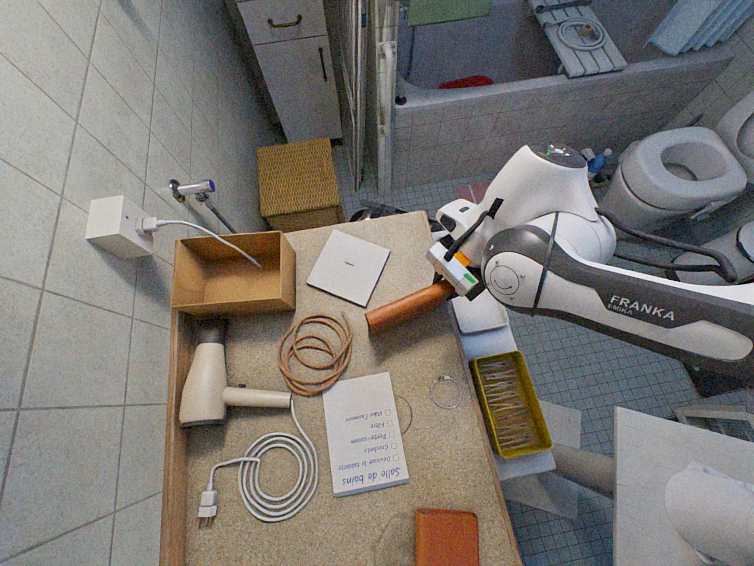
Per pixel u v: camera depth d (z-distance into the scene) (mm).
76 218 459
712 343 229
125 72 630
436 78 1871
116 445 459
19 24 423
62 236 432
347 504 564
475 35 1701
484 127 1545
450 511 553
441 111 1408
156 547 500
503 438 628
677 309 236
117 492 448
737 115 1276
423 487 571
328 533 550
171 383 594
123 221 483
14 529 322
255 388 636
